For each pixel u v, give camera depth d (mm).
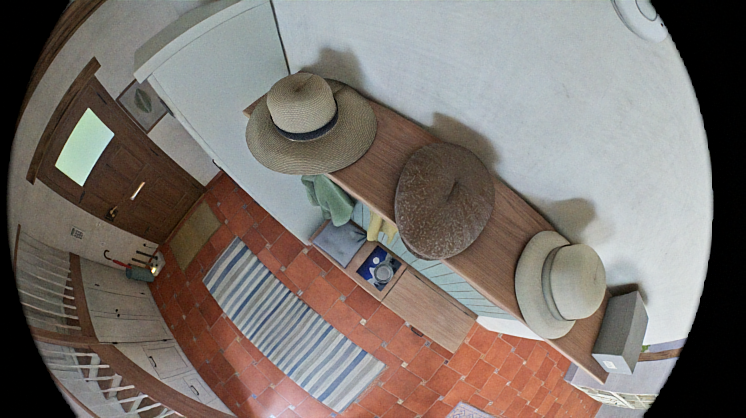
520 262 362
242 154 789
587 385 784
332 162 467
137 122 1150
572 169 286
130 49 671
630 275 220
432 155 400
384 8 315
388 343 1774
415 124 527
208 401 1221
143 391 627
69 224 654
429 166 390
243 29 440
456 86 373
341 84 572
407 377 1613
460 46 295
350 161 473
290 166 463
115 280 1291
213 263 2083
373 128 510
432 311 1487
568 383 1194
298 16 452
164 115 1393
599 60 115
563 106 227
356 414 1442
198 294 1920
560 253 299
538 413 1111
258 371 1612
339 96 550
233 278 2018
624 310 201
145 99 1111
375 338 1798
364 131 503
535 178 382
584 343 260
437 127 503
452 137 493
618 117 139
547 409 1095
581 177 275
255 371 1609
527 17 165
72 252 707
